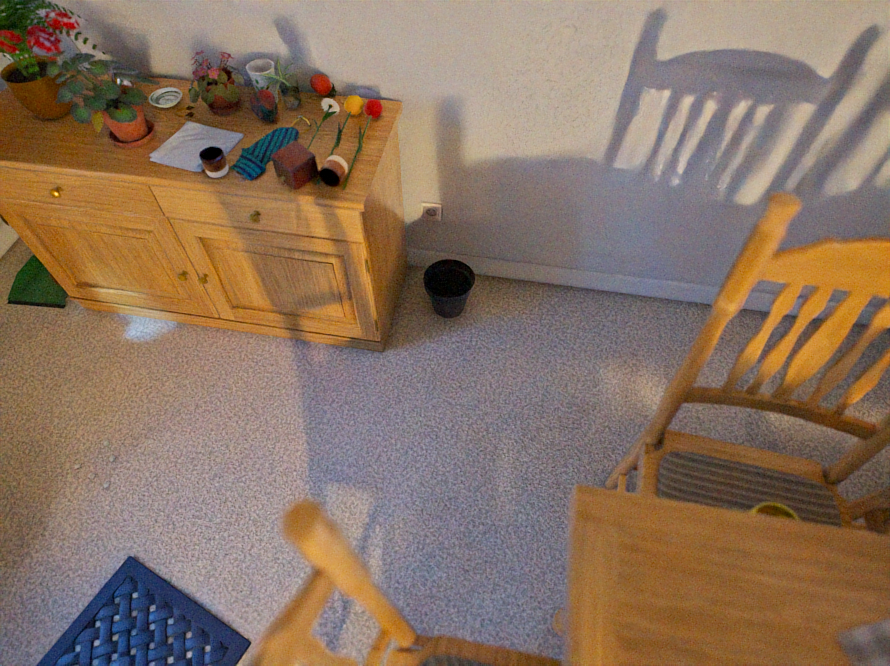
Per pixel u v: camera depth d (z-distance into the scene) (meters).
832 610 0.870
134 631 1.529
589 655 0.835
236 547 1.658
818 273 0.967
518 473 1.790
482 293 2.226
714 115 1.595
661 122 1.640
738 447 1.355
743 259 0.947
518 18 1.478
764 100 1.537
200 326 2.133
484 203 2.000
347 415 1.911
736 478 1.275
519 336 2.103
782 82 1.491
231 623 1.540
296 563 1.631
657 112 1.618
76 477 1.784
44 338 2.102
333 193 1.463
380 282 1.849
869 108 1.506
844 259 0.936
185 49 1.719
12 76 1.589
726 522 0.949
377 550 1.652
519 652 1.103
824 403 1.935
